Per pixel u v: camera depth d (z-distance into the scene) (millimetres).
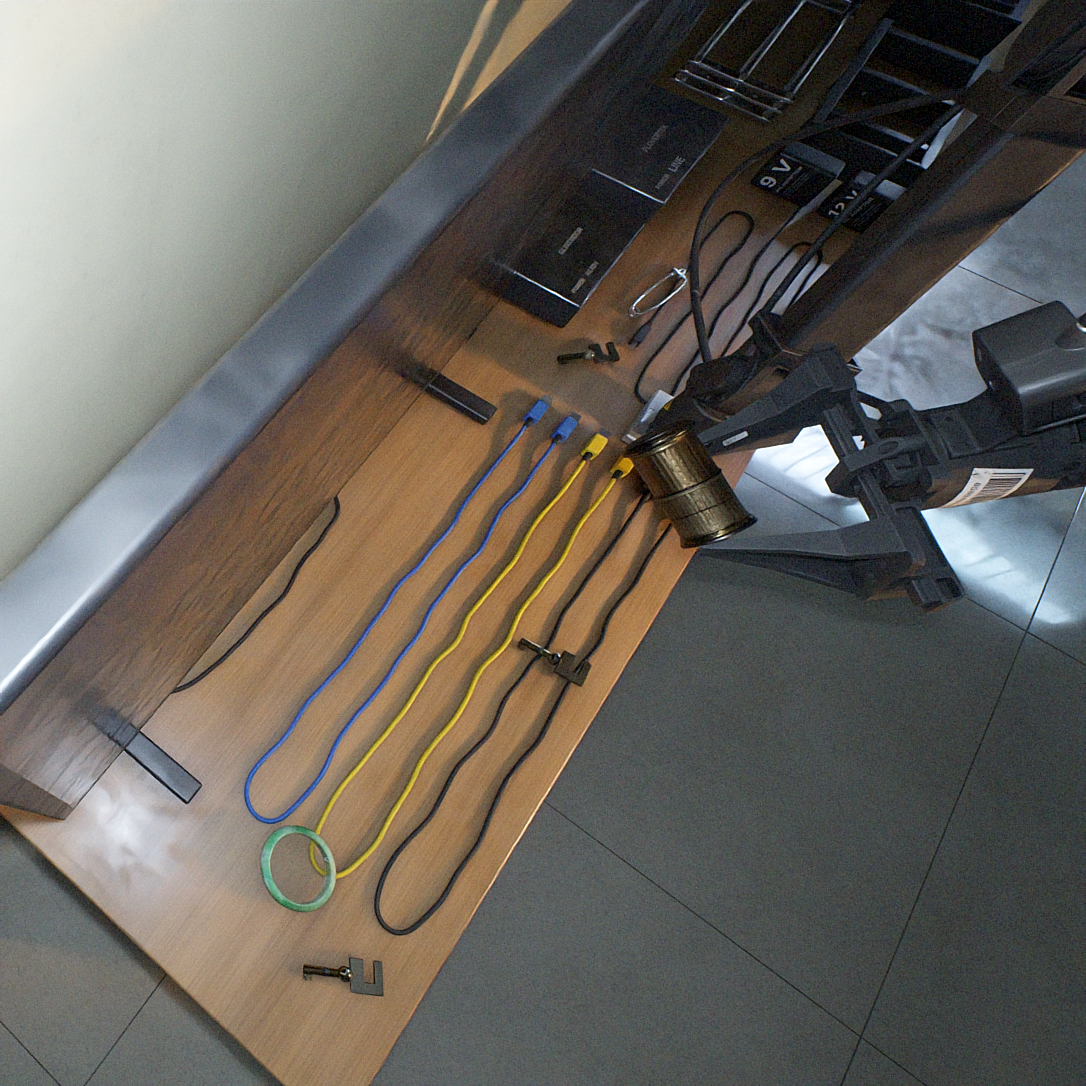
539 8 689
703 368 659
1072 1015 999
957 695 1171
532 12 678
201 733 633
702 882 1073
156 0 266
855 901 1059
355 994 554
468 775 614
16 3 219
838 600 1237
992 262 1516
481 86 703
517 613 666
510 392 764
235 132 376
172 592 258
